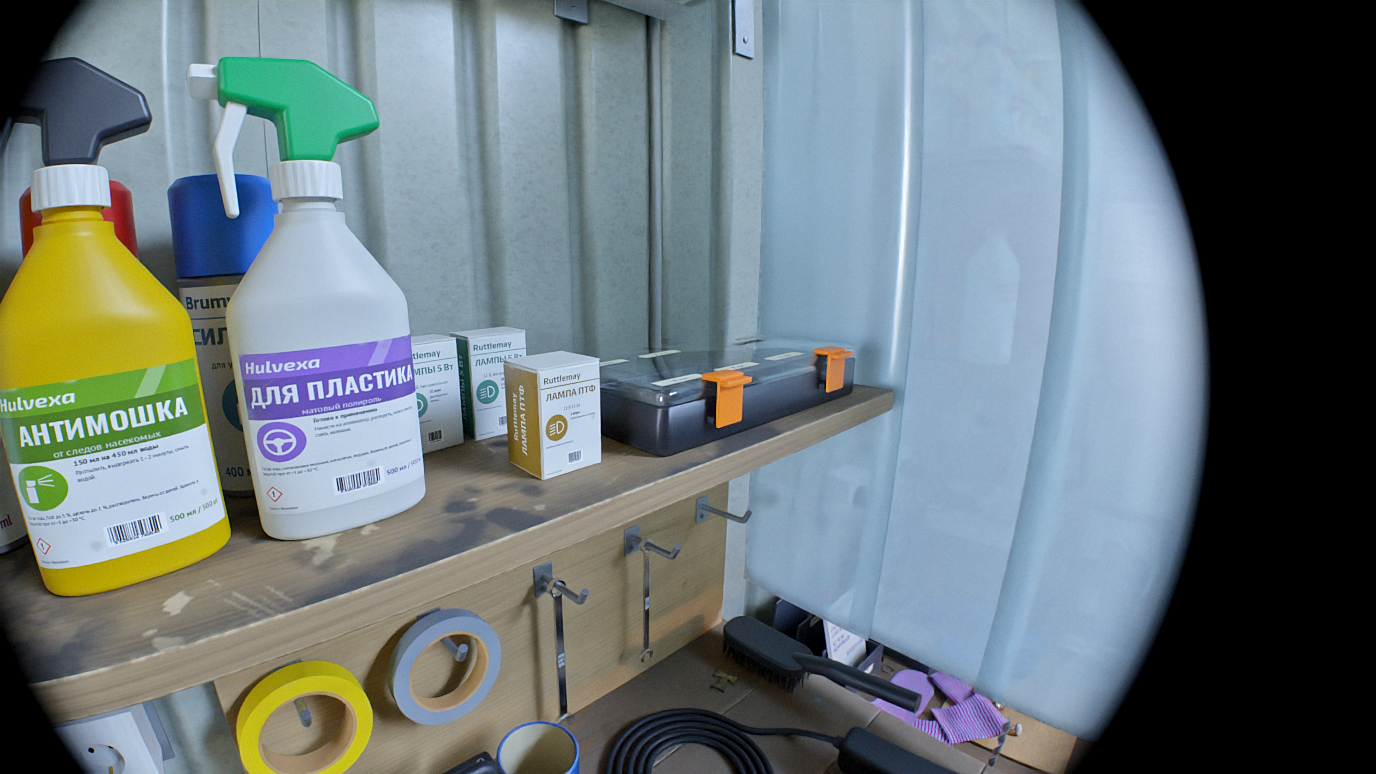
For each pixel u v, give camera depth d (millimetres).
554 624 585
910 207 1031
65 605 214
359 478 290
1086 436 1406
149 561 238
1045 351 1035
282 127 256
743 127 707
